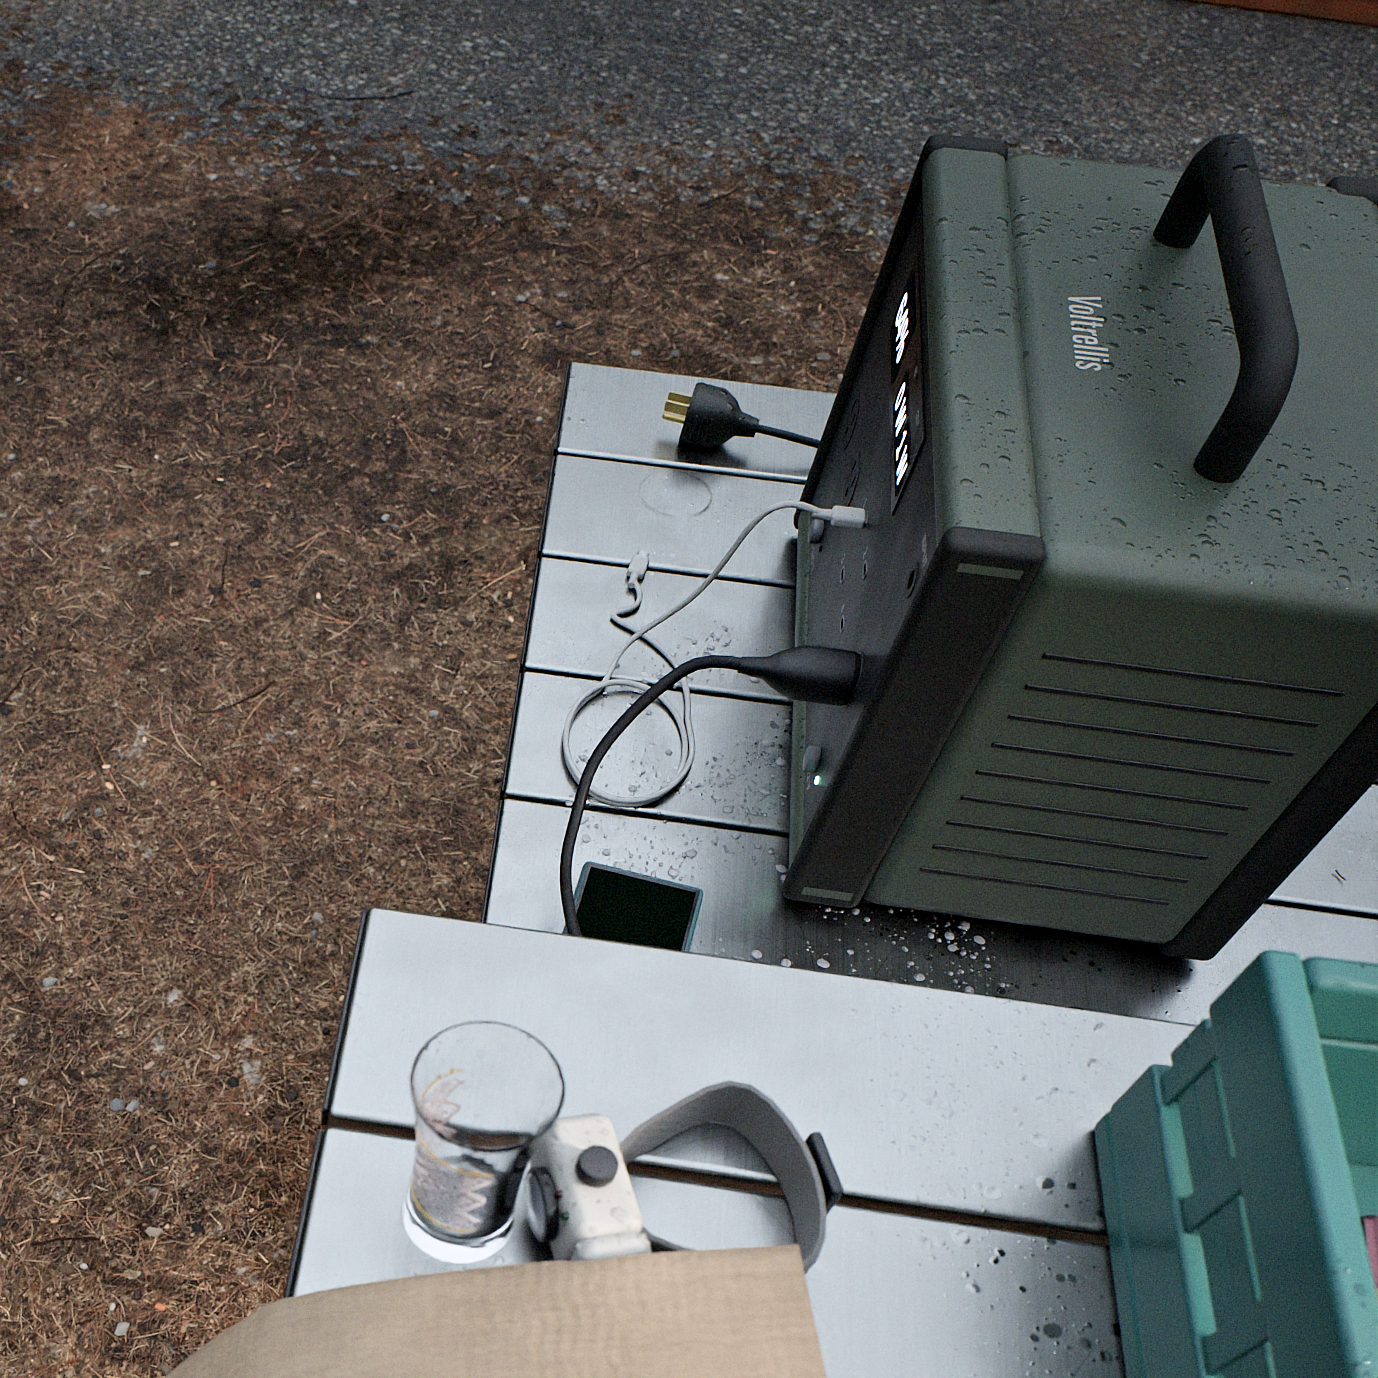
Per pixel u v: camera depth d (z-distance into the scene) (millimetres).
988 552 645
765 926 861
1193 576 643
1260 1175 401
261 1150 1315
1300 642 657
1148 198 780
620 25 2290
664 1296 425
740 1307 420
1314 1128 386
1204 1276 432
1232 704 691
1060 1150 498
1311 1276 373
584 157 2106
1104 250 756
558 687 950
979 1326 467
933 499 696
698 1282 427
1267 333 634
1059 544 648
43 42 2233
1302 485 669
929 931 861
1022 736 728
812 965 848
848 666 783
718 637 974
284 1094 1343
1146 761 728
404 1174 489
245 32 2259
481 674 1605
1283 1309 383
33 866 1465
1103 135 2162
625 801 896
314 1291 468
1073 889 812
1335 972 410
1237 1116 416
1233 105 2210
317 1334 449
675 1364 410
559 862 881
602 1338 420
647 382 1105
